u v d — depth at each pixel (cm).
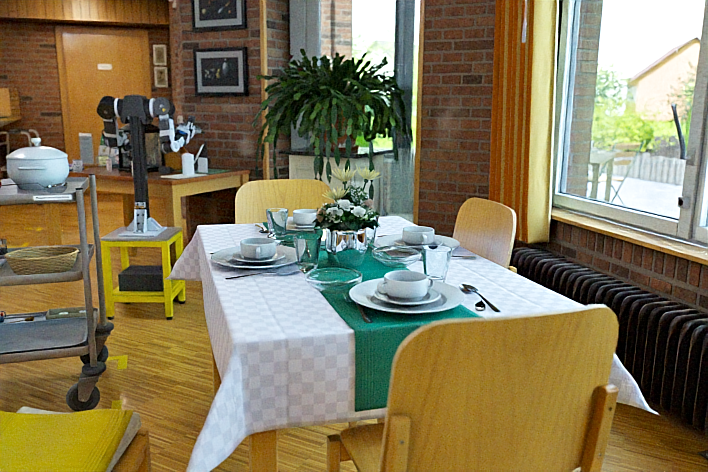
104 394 261.2
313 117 337.8
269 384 125.9
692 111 250.9
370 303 142.5
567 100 332.0
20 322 264.5
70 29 760.3
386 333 130.5
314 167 340.6
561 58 330.0
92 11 727.9
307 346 126.0
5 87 748.2
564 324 100.6
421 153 374.9
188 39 442.2
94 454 126.8
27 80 753.8
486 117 352.6
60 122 773.6
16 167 240.6
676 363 222.1
